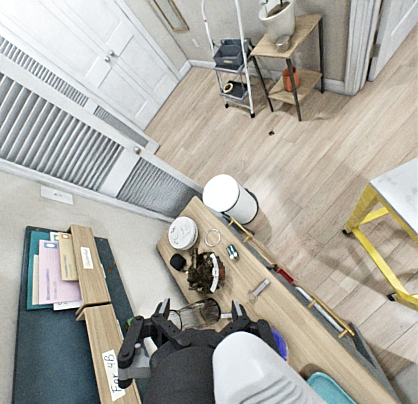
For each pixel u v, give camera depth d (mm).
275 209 1367
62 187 731
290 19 946
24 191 583
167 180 1261
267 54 1095
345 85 1246
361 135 1179
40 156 715
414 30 1172
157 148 2498
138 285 597
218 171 1792
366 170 1106
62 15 1722
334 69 1221
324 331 428
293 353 446
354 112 1245
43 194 628
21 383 251
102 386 282
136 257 713
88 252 499
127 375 135
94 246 535
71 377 294
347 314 954
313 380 401
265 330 172
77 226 552
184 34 2134
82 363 320
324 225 1151
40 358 288
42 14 1647
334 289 1021
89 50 1997
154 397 94
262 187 1481
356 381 369
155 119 2831
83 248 498
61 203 665
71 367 305
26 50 1330
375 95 1198
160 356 141
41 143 703
